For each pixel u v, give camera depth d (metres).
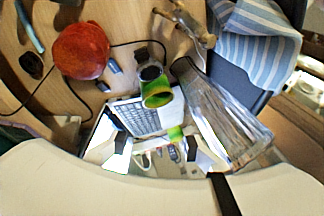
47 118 0.182
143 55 0.168
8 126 0.066
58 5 0.168
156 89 0.161
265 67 0.117
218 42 0.234
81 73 0.127
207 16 0.271
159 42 0.208
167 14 0.169
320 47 0.697
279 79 0.092
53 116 0.193
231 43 0.195
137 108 0.213
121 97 0.213
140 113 0.219
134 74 0.214
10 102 0.077
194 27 0.157
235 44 0.186
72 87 0.194
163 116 0.242
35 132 0.085
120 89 0.215
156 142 0.274
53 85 0.185
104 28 0.188
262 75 0.122
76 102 0.202
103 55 0.136
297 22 0.078
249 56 0.154
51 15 0.167
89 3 0.178
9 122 0.072
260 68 0.127
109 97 0.214
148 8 0.197
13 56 0.156
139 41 0.200
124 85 0.215
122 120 0.217
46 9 0.164
